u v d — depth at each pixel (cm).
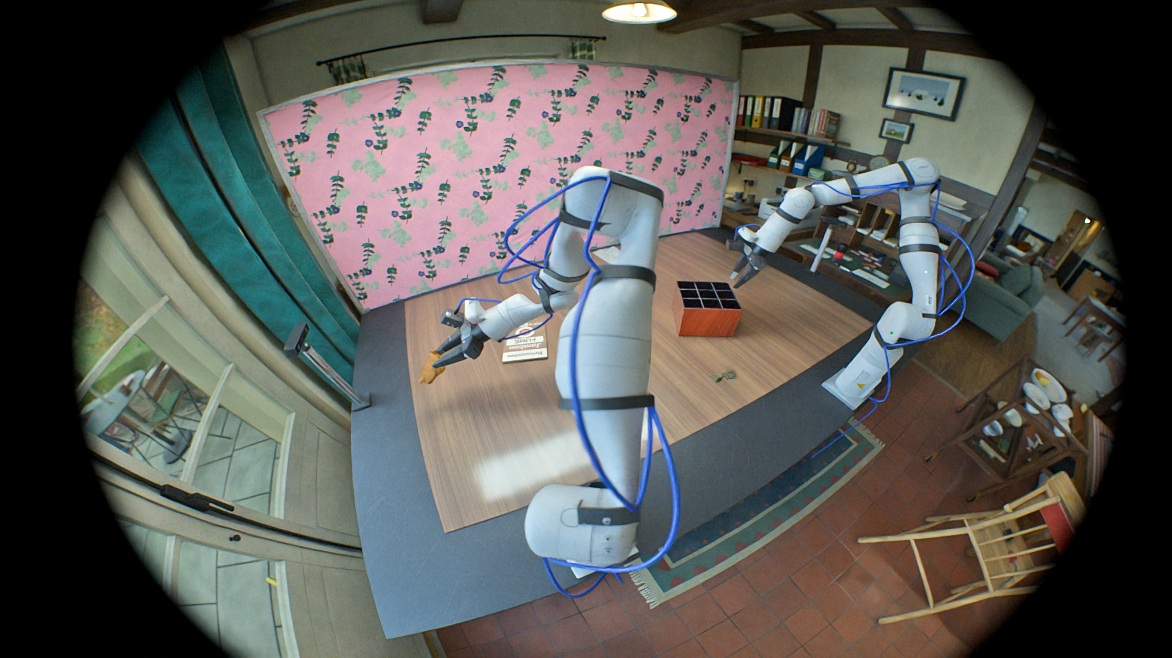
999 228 399.6
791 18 113.3
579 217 31.9
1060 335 200.1
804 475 134.1
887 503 113.6
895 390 170.4
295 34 68.0
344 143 69.2
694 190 146.8
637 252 31.3
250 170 55.9
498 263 130.7
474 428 70.6
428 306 113.5
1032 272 176.7
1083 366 153.0
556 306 61.1
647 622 88.1
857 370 66.0
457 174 95.8
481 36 112.2
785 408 71.8
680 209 152.4
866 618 72.2
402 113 71.4
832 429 65.5
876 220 158.4
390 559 44.8
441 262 117.8
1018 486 94.8
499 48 128.8
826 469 134.8
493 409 75.1
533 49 136.6
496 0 101.3
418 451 65.5
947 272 143.3
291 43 71.0
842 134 160.6
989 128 75.9
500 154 97.3
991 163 86.7
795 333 93.8
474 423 71.8
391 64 110.6
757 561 104.3
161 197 37.8
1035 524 72.2
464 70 69.0
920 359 191.1
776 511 121.5
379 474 60.0
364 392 79.9
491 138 91.3
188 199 42.5
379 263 104.7
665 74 94.3
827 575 93.0
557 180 114.7
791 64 153.0
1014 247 373.1
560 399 29.4
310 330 91.6
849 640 66.4
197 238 49.8
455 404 76.4
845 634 69.1
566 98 90.2
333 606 54.7
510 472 61.7
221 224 53.5
